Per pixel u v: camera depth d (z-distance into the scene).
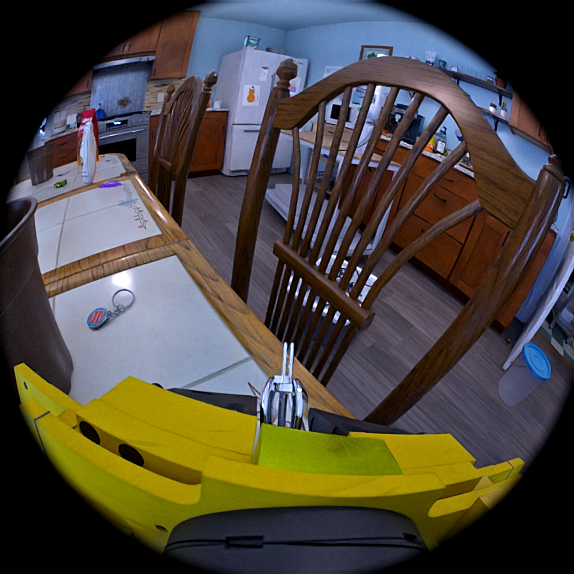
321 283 0.386
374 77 0.274
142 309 0.272
